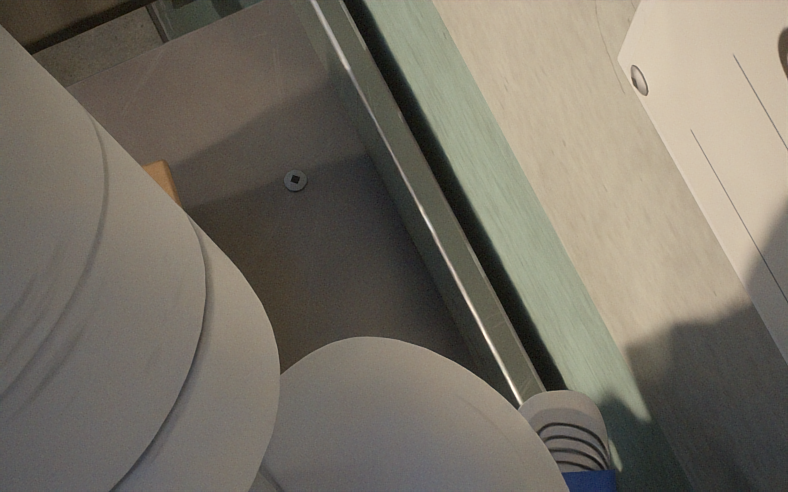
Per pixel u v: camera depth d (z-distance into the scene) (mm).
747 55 338
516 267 665
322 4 708
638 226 489
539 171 567
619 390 596
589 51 461
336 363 323
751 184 367
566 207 555
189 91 749
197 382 251
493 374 692
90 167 237
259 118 747
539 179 572
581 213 541
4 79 225
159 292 244
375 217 738
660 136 410
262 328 272
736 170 371
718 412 496
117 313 236
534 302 662
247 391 261
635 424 596
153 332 242
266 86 751
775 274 377
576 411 487
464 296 679
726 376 474
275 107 749
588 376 632
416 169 691
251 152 743
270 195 739
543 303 648
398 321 726
